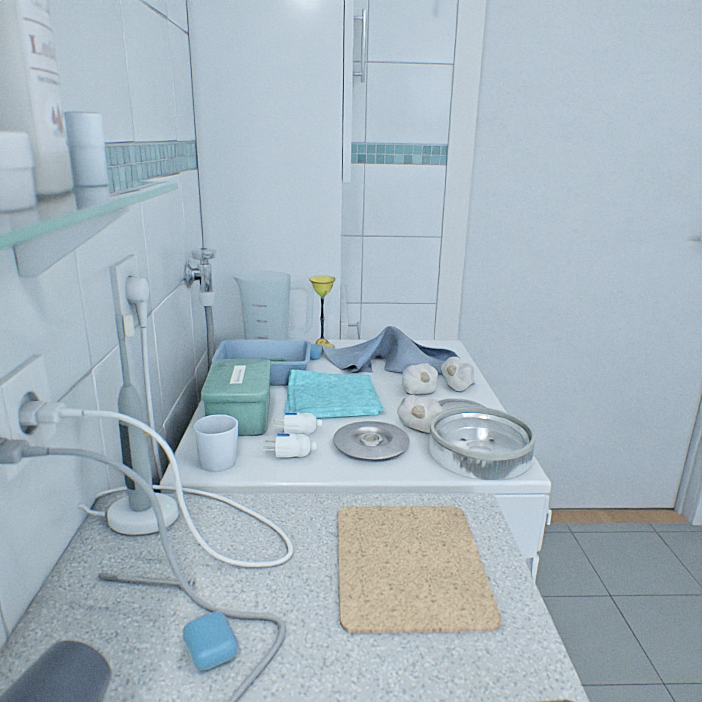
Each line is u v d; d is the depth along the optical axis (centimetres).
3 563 51.8
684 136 172.9
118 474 79.8
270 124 123.5
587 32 162.4
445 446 81.3
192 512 70.0
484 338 192.6
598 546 198.1
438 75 157.0
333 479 79.2
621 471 212.2
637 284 188.1
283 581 59.5
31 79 40.6
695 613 170.5
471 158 163.9
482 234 180.8
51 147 43.0
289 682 48.5
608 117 170.3
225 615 54.1
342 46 118.9
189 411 120.2
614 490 215.0
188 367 119.0
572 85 167.0
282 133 124.2
